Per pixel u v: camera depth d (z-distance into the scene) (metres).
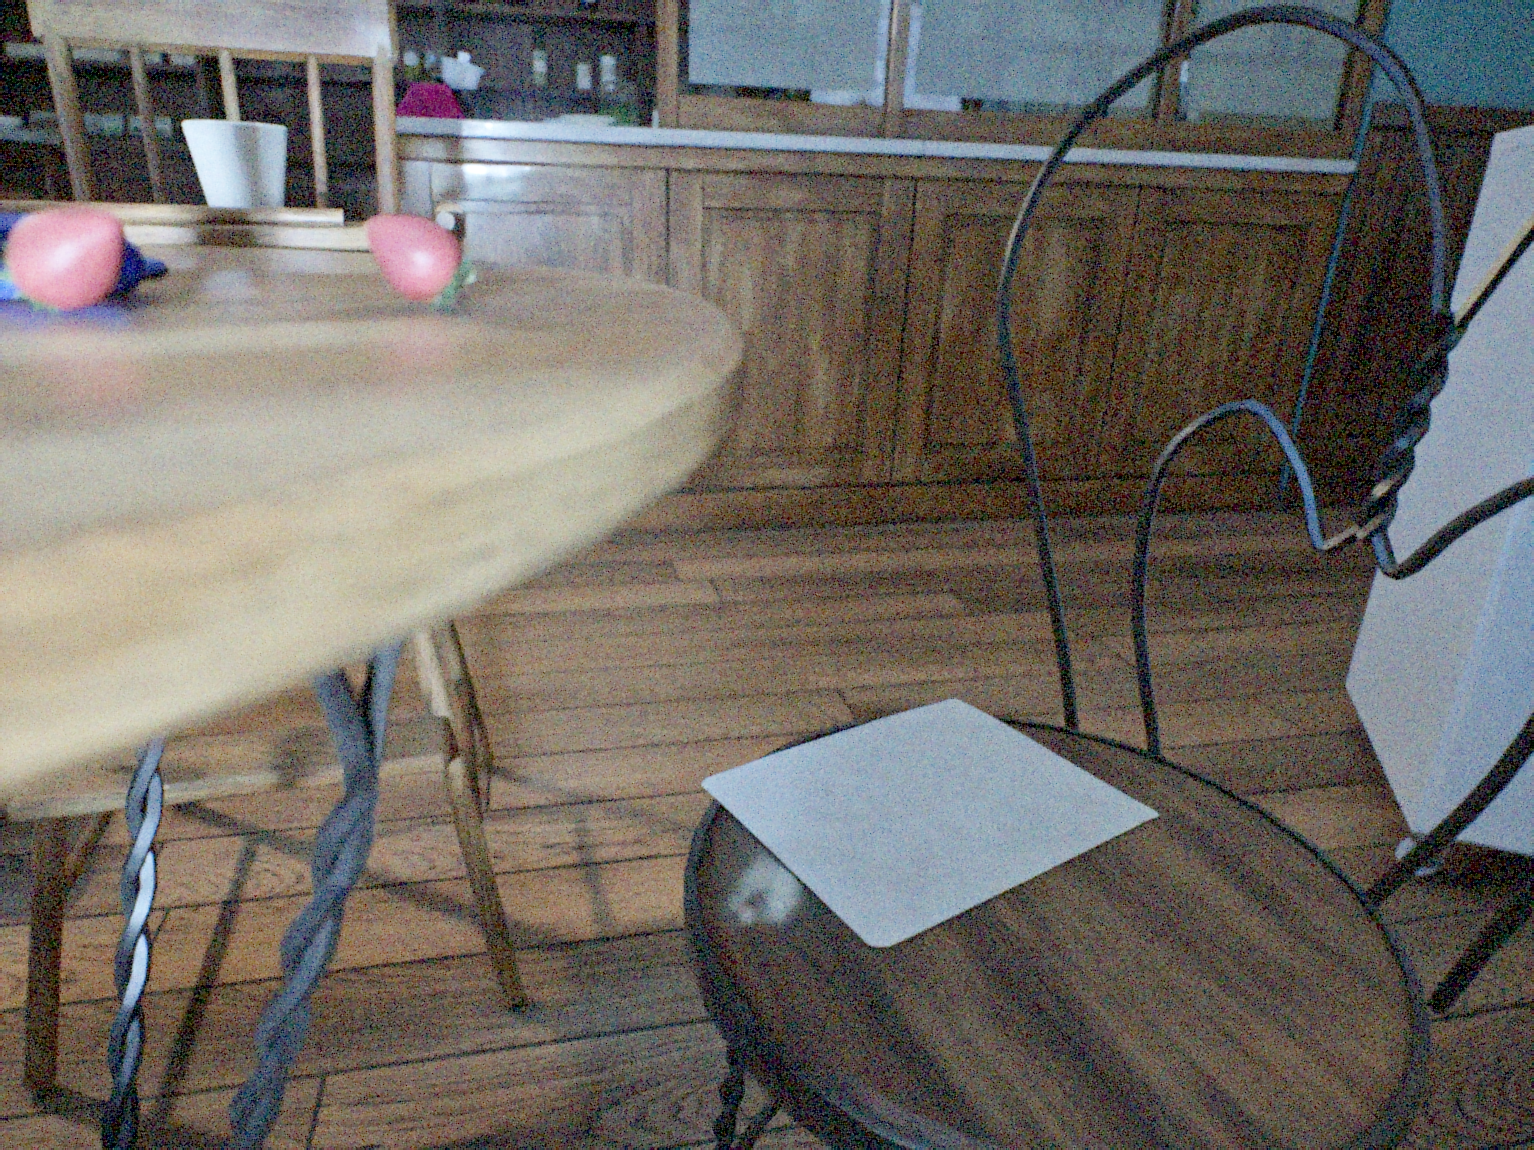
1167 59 0.559
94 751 0.091
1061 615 0.641
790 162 2.188
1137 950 0.450
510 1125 0.870
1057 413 2.554
